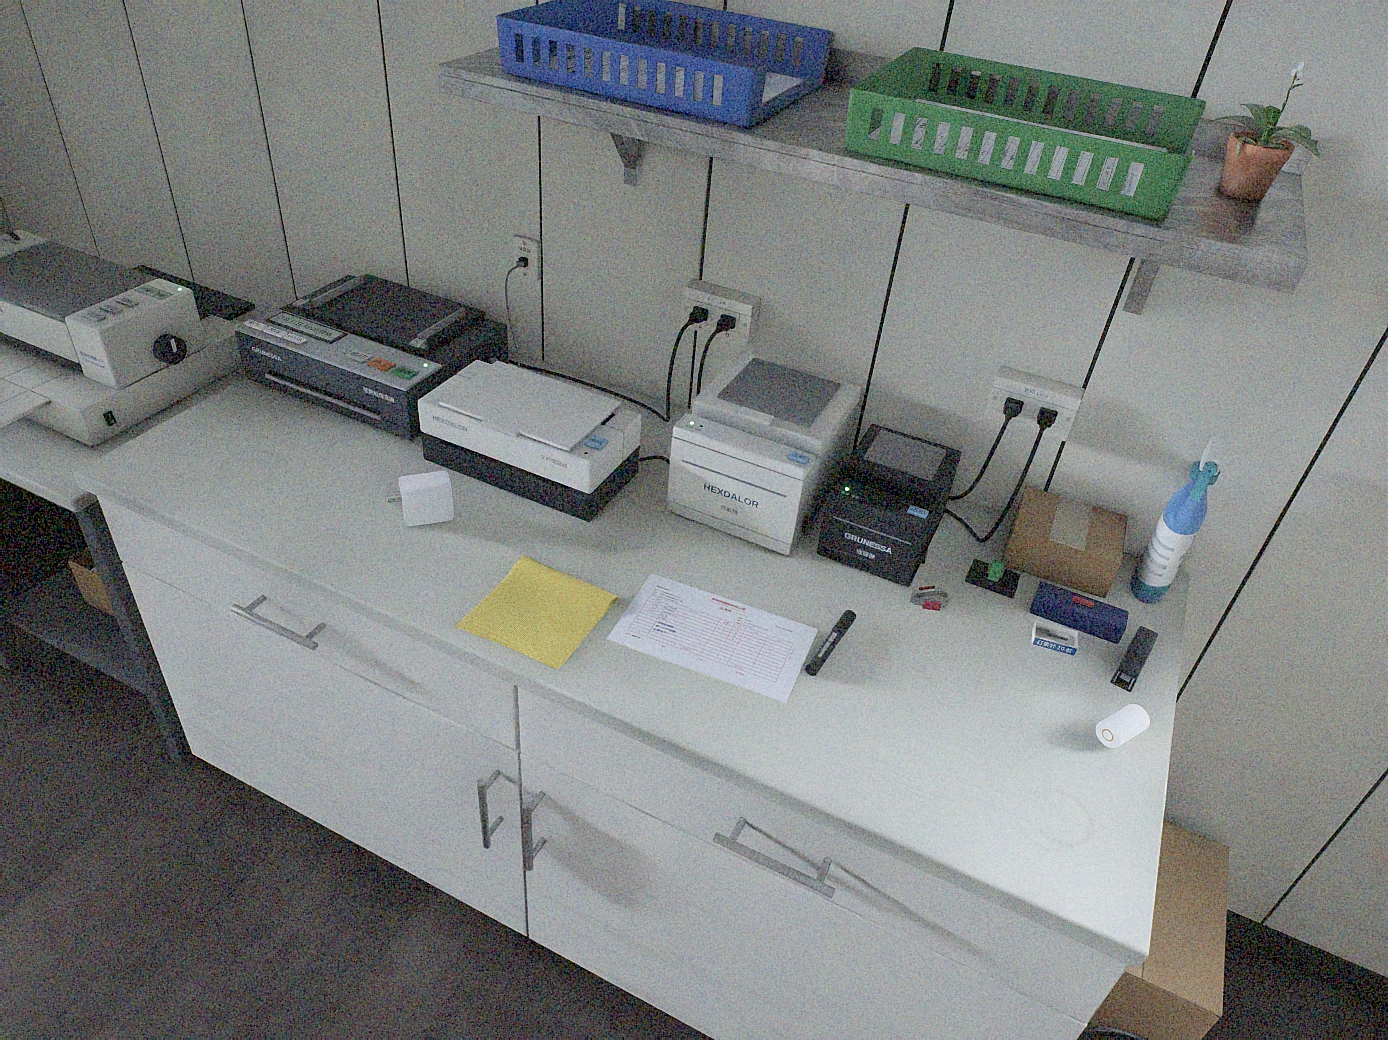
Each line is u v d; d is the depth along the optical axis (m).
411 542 1.354
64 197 2.179
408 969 1.638
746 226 1.473
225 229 1.997
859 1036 1.311
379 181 1.747
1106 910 0.989
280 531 1.350
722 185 1.455
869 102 1.018
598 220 1.584
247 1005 1.572
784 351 1.558
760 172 1.417
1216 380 1.287
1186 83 1.128
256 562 1.320
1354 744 1.477
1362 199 1.112
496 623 1.232
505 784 1.377
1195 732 1.592
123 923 1.662
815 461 1.342
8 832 1.778
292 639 1.340
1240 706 1.530
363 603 1.255
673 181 1.487
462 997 1.609
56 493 1.471
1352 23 1.034
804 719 1.157
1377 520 1.290
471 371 1.509
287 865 1.770
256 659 1.517
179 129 1.903
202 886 1.726
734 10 1.312
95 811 1.826
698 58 1.074
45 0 1.880
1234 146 1.015
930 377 1.469
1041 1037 1.133
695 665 1.209
